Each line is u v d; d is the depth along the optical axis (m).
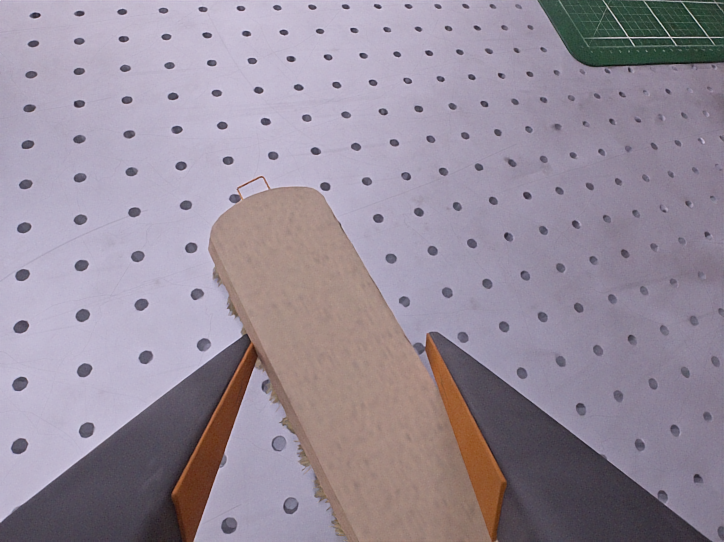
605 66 0.315
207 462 0.107
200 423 0.110
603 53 0.317
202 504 0.102
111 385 0.169
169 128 0.222
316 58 0.262
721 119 0.317
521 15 0.321
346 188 0.227
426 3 0.305
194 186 0.211
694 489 0.196
